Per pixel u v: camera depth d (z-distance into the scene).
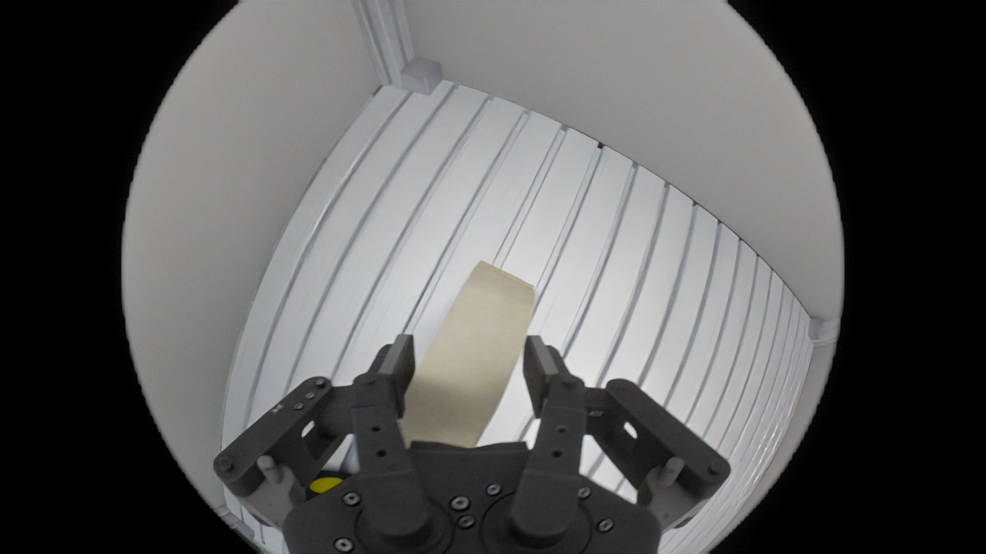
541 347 0.123
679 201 0.321
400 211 0.314
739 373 0.284
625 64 0.206
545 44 0.229
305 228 0.311
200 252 0.191
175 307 0.167
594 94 0.264
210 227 0.195
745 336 0.293
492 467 0.060
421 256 0.306
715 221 0.318
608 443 0.086
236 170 0.201
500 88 0.324
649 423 0.069
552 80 0.274
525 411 0.281
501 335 0.127
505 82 0.310
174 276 0.160
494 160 0.327
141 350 0.103
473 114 0.336
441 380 0.112
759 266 0.309
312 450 0.076
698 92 0.182
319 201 0.316
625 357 0.291
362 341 0.291
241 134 0.185
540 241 0.310
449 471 0.059
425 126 0.343
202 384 0.222
